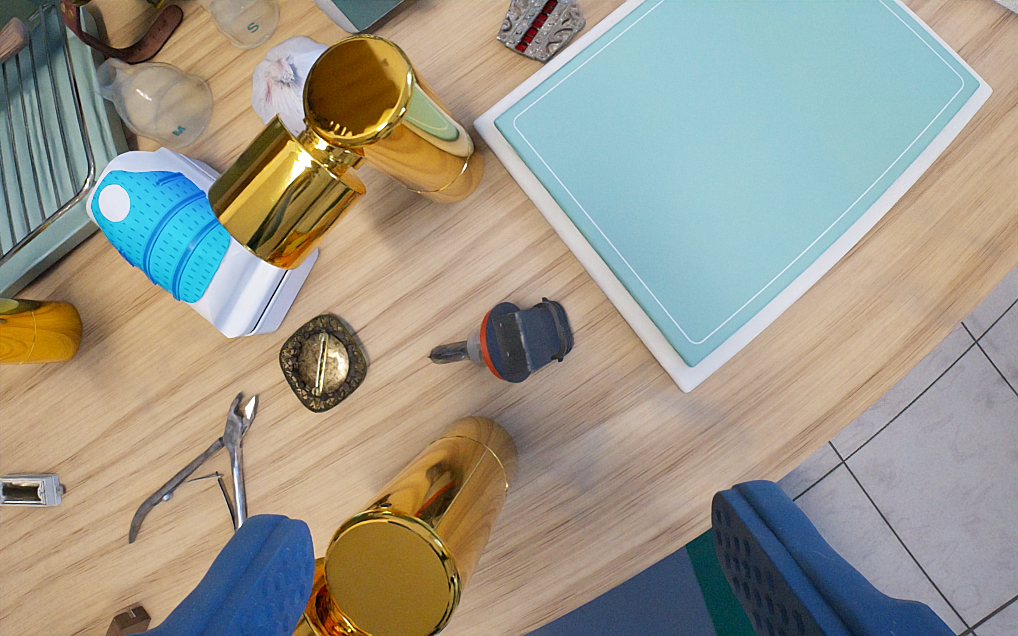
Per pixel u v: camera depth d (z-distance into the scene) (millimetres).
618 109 234
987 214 193
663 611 513
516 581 191
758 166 212
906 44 211
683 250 208
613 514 193
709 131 221
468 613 190
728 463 190
